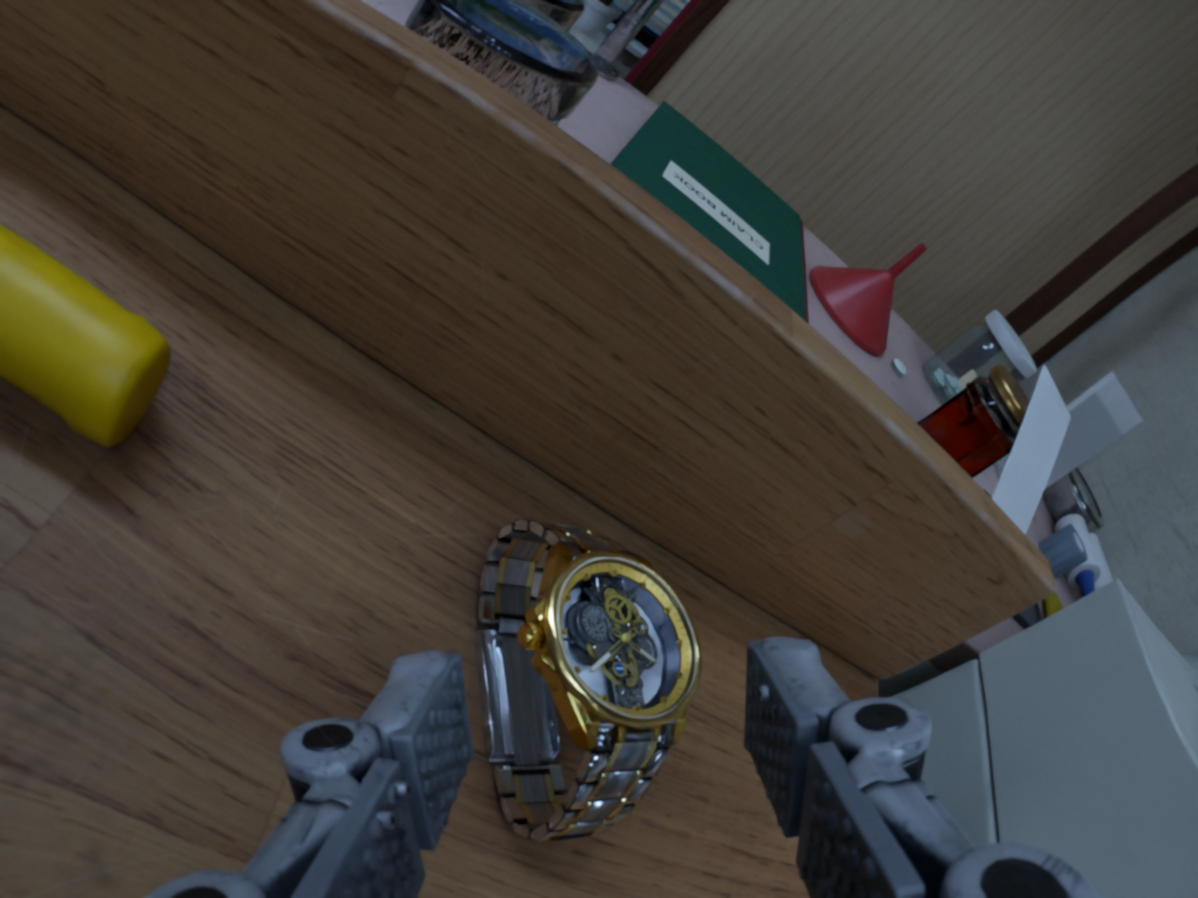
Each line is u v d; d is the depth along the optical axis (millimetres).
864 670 293
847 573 249
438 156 169
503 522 220
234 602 151
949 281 1177
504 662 187
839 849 70
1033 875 51
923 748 84
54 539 127
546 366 211
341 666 160
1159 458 870
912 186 1075
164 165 181
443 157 169
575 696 135
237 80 159
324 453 192
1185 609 720
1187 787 258
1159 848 255
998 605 247
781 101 1031
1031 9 817
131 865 104
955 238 1118
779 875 200
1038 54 856
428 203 180
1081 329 1155
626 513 248
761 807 214
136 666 126
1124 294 1078
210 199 188
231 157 177
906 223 1124
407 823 86
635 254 180
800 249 661
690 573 261
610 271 185
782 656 116
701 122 1086
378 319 210
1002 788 341
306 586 167
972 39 872
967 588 243
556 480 245
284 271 203
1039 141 950
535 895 152
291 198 184
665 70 1029
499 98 164
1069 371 1154
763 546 247
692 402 209
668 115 666
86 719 113
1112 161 931
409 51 152
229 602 150
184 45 153
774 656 117
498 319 202
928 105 969
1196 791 255
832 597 260
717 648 246
